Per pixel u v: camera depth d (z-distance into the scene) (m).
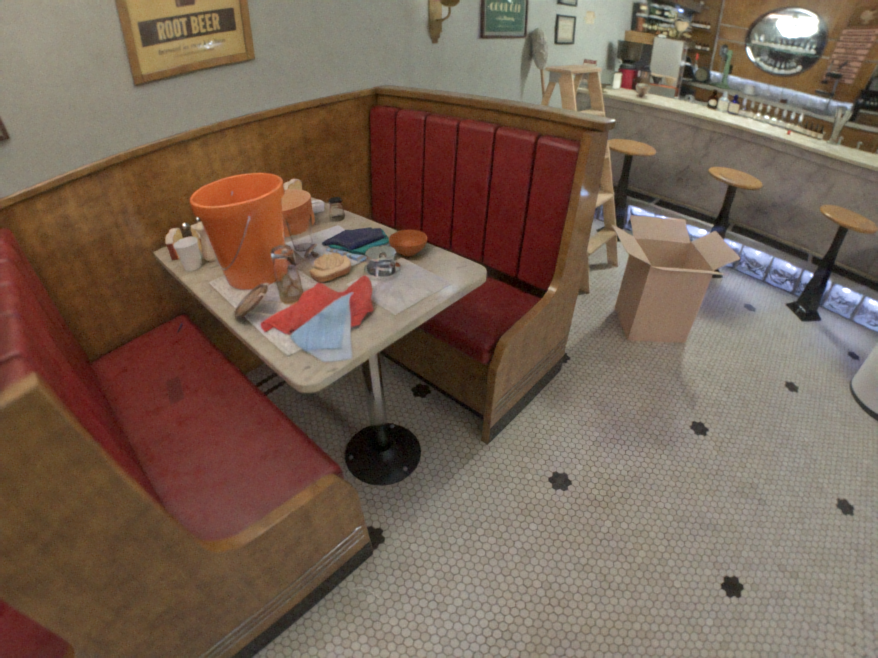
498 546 1.389
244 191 1.256
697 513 1.429
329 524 1.095
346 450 1.699
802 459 1.558
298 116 1.688
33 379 0.451
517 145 1.505
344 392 1.960
